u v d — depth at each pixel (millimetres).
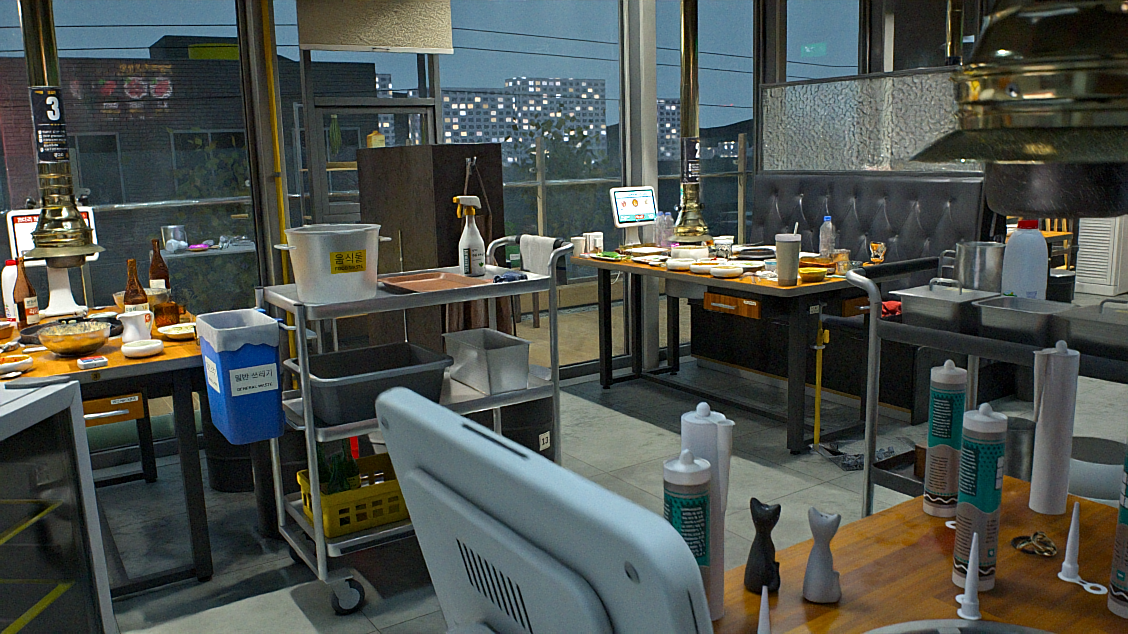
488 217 3449
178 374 2554
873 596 1062
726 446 967
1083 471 1582
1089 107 624
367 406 2486
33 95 2674
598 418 4245
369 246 2496
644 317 5097
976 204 4093
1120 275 7093
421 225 3479
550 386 2721
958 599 1041
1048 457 1261
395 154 3604
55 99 2700
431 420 490
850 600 1055
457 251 3435
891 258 4498
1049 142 626
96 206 5314
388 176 3694
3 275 2972
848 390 4264
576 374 5012
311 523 2612
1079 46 628
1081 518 1255
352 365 2750
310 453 2347
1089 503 1306
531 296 6990
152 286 3438
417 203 3484
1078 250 6911
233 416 2292
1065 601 1029
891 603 1044
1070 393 1237
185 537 3009
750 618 1023
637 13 4799
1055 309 1713
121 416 2437
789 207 5057
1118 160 595
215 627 2416
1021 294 1798
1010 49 662
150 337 2677
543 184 7041
